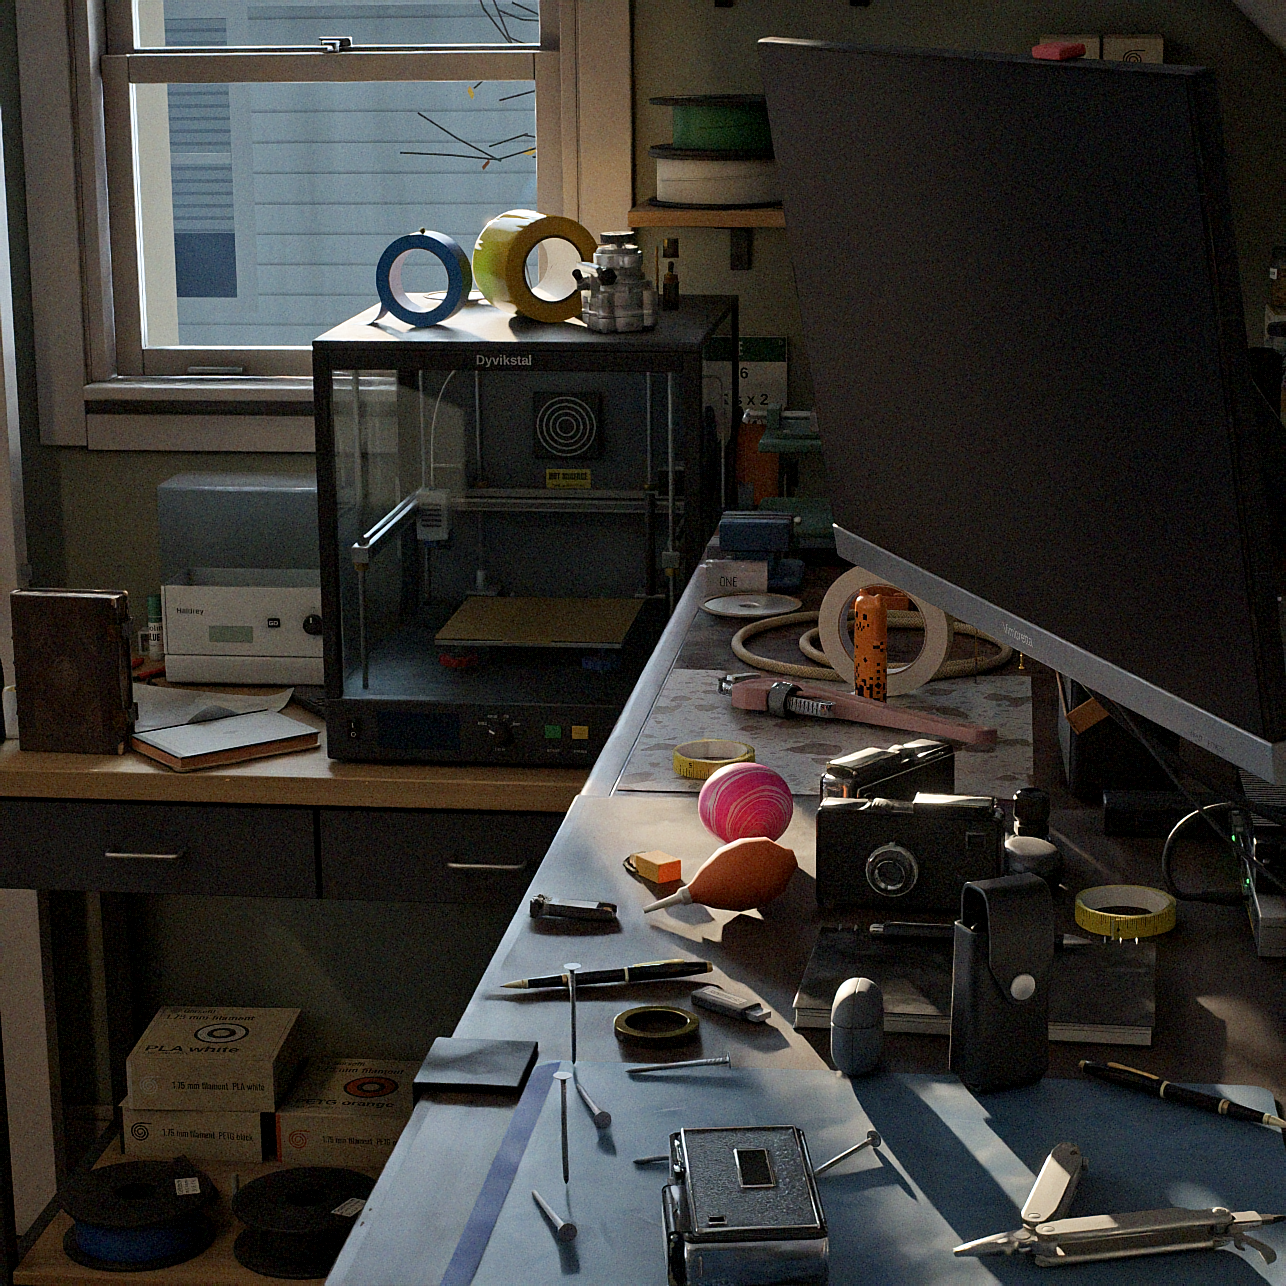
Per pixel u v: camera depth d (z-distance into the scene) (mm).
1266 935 1772
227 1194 3868
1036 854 1903
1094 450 1553
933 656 2406
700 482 3319
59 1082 4092
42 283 3966
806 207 1894
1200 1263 1358
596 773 2215
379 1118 3935
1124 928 1809
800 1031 1665
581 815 2089
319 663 3808
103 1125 4259
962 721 2349
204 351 4017
